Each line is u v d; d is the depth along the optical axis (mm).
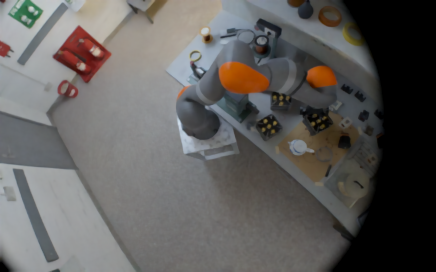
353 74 925
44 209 1786
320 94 672
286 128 1074
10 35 2145
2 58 2251
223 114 1238
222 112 1244
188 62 1437
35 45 2446
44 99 3111
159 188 2230
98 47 2987
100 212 2376
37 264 1294
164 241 2056
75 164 2831
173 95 2463
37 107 3112
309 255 1511
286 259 1580
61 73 3023
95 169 2659
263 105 1155
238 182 1922
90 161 2729
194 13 2664
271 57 1161
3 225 1317
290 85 682
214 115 1328
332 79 670
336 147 946
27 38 2326
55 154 2631
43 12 2250
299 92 695
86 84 3168
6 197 1530
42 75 2820
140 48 2889
